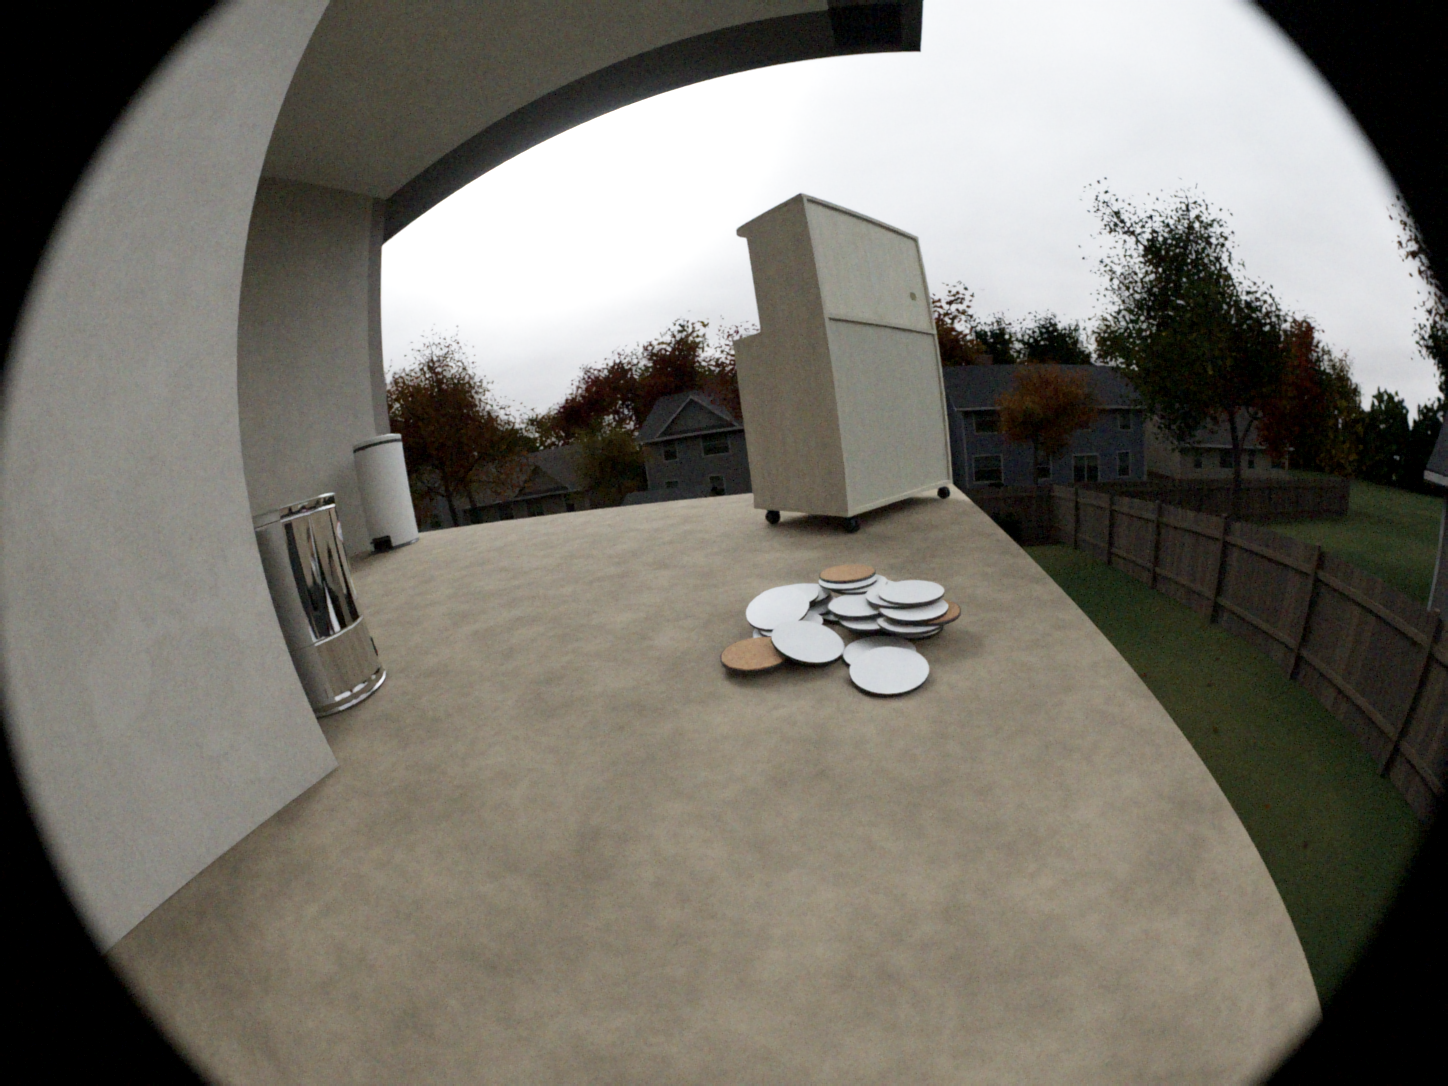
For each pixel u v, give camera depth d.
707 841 0.354
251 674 0.342
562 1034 0.171
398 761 0.468
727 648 0.683
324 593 0.577
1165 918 0.152
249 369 1.643
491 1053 0.144
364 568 1.945
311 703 0.549
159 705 0.204
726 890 0.299
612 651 0.761
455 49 1.177
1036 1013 0.139
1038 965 0.172
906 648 0.622
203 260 0.220
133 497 0.192
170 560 0.245
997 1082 0.103
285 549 0.514
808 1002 0.195
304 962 0.157
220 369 0.293
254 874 0.222
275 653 0.382
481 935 0.244
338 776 0.420
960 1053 0.132
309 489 2.190
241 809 0.276
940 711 0.480
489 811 0.394
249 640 0.347
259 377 1.727
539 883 0.306
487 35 1.168
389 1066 0.104
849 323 1.222
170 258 0.168
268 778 0.330
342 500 2.453
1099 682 0.444
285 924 0.184
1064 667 0.496
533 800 0.414
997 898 0.238
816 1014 0.185
